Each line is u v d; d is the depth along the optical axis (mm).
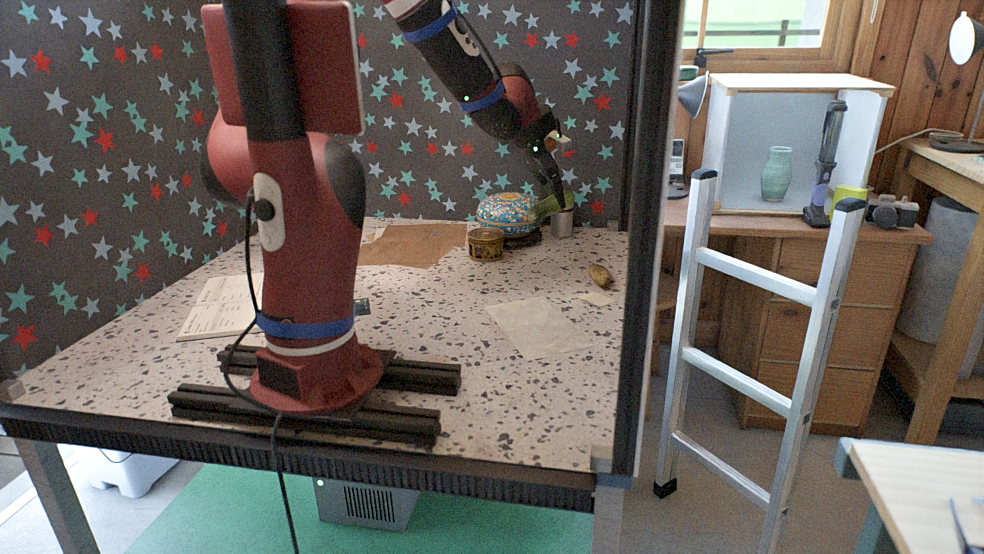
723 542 1608
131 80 1278
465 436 903
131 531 1675
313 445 894
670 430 1663
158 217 1379
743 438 1997
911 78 2014
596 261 1527
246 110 771
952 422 1990
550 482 816
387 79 1703
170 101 1393
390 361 1020
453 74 1066
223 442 904
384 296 1357
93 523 1704
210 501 1463
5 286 1037
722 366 1476
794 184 2043
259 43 731
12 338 1055
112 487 1834
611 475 825
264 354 906
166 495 1799
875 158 2135
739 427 2050
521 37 1590
